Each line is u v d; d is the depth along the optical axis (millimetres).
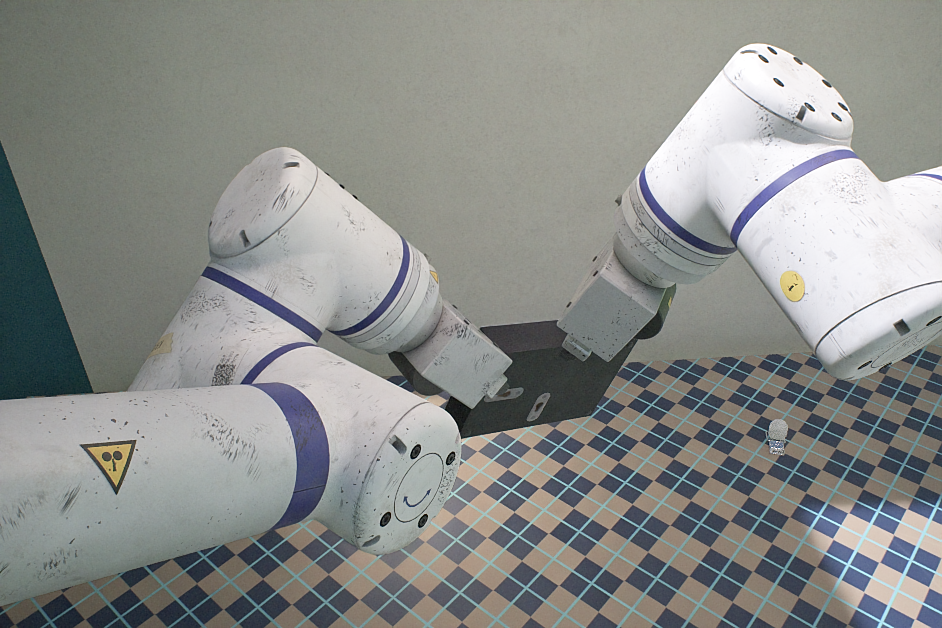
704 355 1630
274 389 443
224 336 532
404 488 464
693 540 1147
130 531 338
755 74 516
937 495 1214
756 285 1538
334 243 563
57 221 1403
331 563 1123
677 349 1619
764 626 1026
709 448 1310
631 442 1325
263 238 534
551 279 1512
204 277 559
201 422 379
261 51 1251
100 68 1256
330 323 604
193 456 365
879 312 464
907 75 1314
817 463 1277
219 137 1328
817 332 498
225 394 412
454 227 1441
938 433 1332
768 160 517
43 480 306
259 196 549
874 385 1444
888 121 1358
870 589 1072
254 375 501
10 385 1605
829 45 1281
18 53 1239
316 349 527
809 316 500
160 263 1459
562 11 1235
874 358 486
